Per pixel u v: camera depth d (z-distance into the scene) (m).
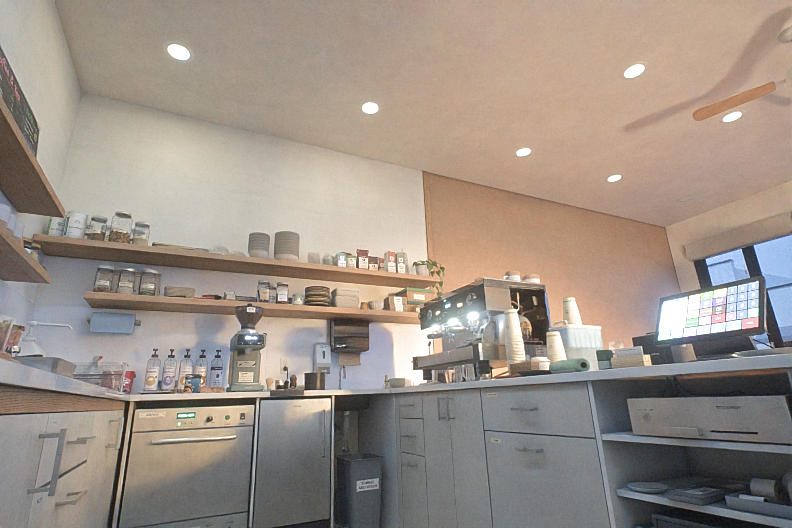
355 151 3.953
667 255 5.893
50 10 2.357
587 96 3.333
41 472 0.862
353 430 3.267
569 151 4.082
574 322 2.176
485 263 4.356
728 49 2.920
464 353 2.228
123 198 3.012
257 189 3.481
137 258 2.828
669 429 1.205
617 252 5.404
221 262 2.968
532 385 1.712
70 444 1.084
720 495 1.186
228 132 3.510
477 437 1.986
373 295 3.677
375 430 2.994
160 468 2.155
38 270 2.016
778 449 1.002
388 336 3.616
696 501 1.155
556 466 1.565
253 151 3.561
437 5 2.513
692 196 5.123
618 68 3.055
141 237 2.739
